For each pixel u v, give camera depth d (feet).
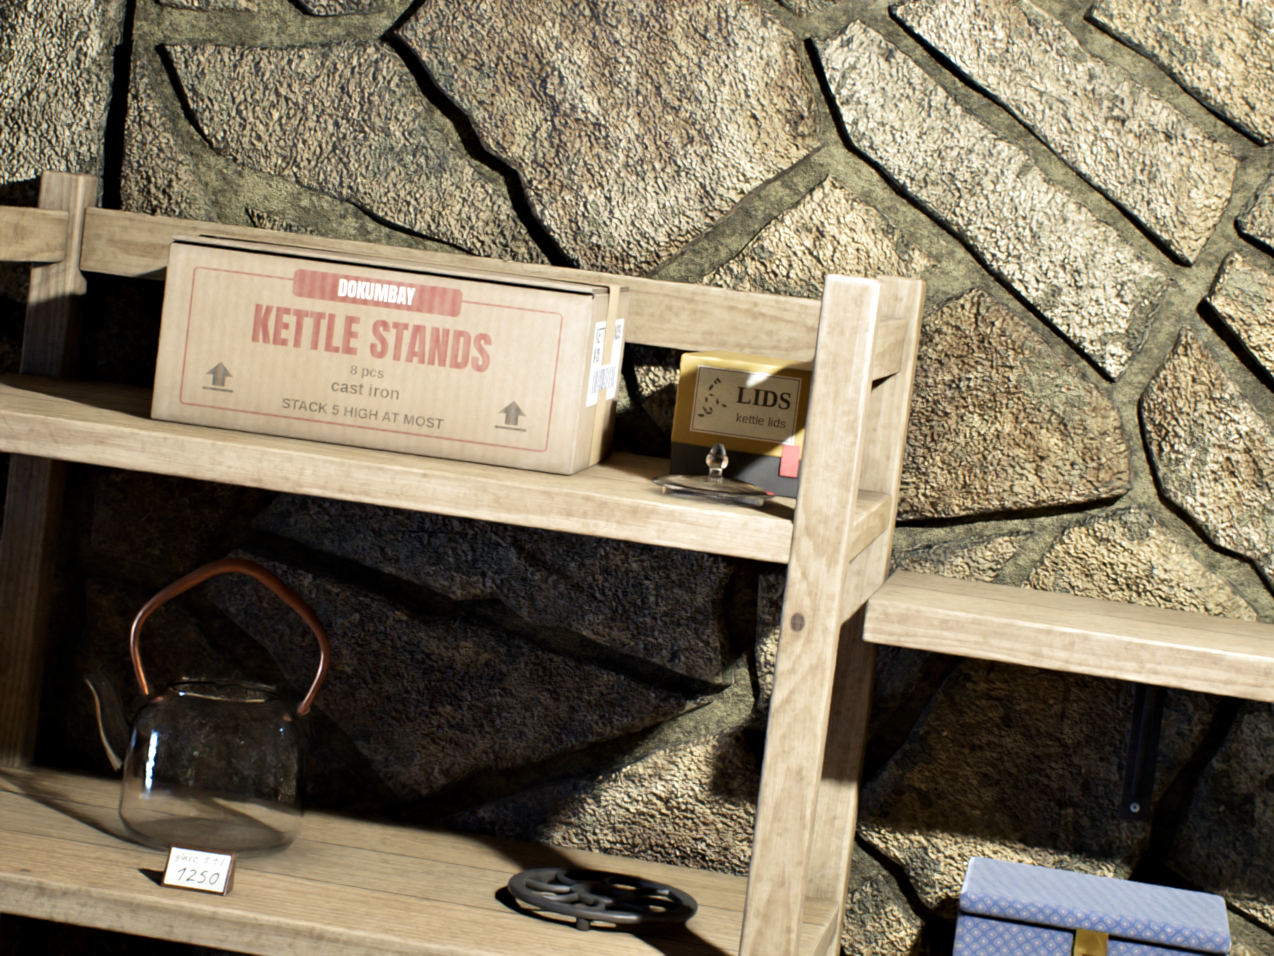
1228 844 7.464
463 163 7.742
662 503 6.400
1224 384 7.376
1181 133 7.390
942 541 7.597
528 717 7.766
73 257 7.746
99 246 7.762
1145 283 7.427
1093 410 7.437
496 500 6.462
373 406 6.802
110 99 7.913
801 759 6.361
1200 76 7.373
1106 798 7.494
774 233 7.602
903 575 7.397
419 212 7.763
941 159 7.505
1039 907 6.913
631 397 7.736
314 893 6.873
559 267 7.549
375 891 6.963
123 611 7.972
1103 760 7.500
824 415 6.311
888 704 7.603
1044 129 7.470
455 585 7.756
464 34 7.663
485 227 7.742
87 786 7.721
